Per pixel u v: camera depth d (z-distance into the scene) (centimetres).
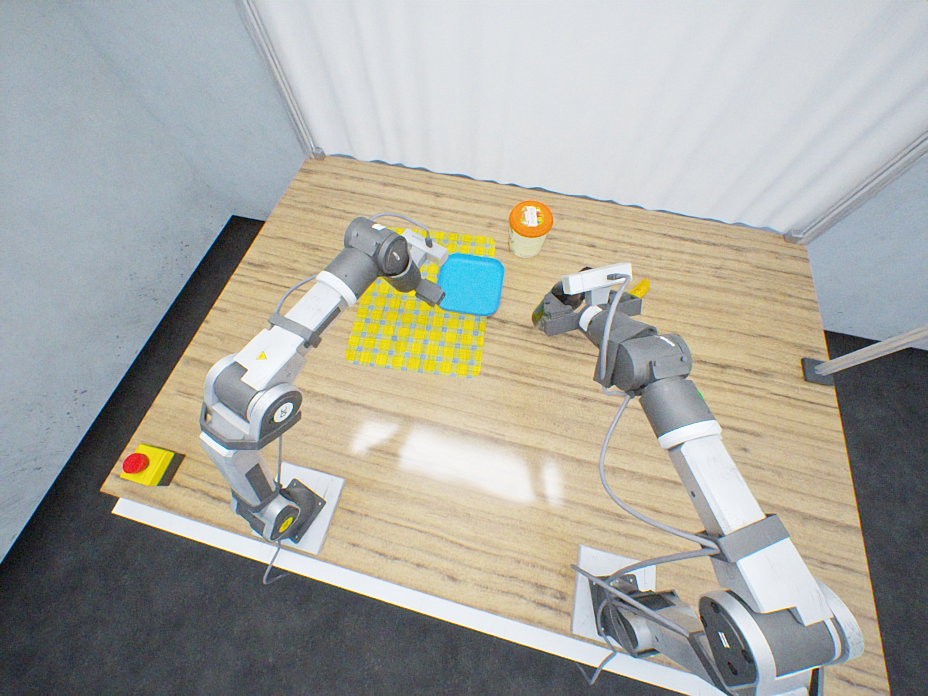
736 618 26.6
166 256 167.6
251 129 141.2
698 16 62.7
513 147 95.6
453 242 97.2
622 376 38.8
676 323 86.3
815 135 74.8
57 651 131.5
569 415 77.2
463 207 102.8
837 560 65.2
